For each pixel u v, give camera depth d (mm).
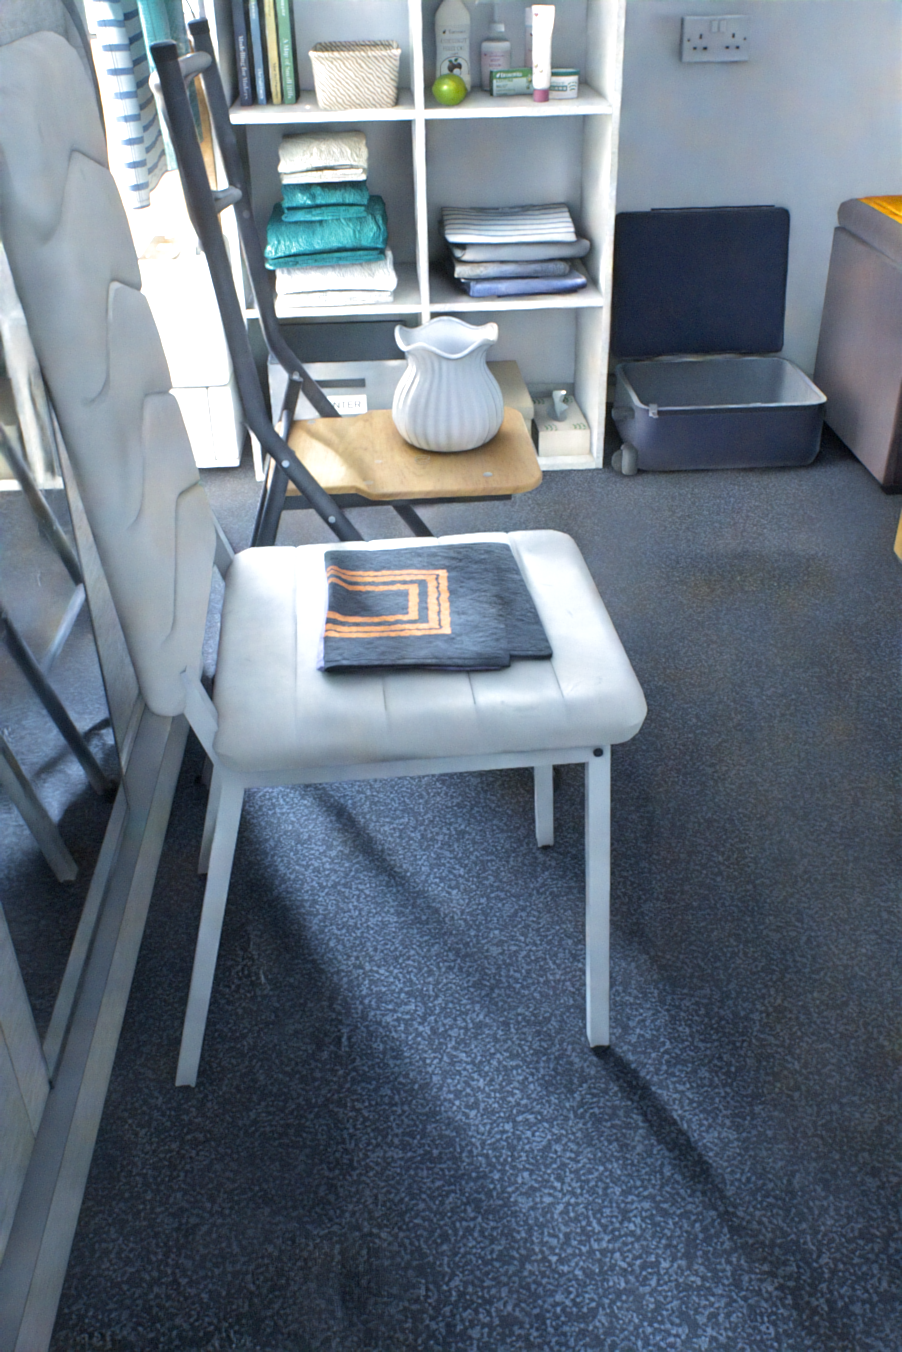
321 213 2487
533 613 1215
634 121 2705
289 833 1663
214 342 2579
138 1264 1133
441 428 1573
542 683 1117
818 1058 1322
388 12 2568
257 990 1420
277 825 1678
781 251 2819
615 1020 1372
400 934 1494
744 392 2911
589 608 1234
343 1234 1155
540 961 1451
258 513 1810
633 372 2871
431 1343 1065
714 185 2786
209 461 2718
